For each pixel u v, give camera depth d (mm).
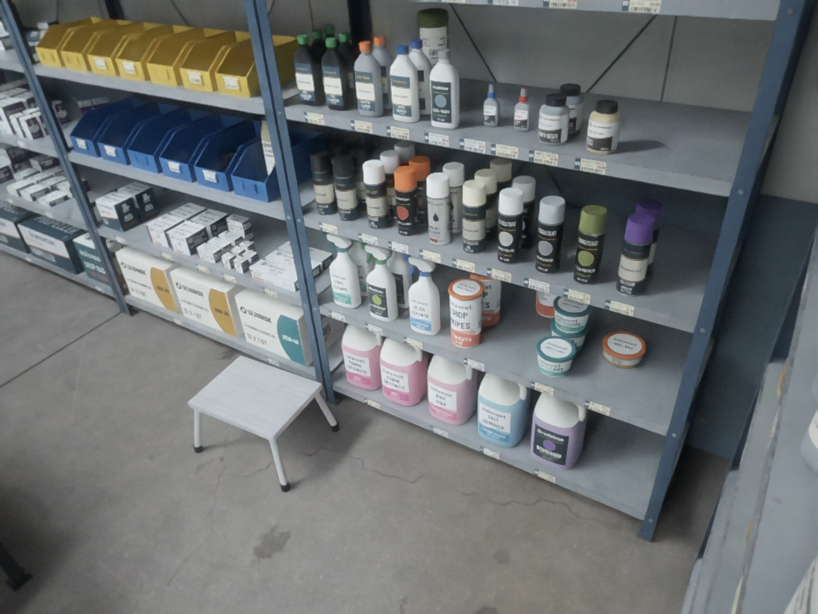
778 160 1641
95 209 3025
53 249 3263
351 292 2186
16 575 1951
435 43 1662
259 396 2252
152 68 2096
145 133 2485
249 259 2481
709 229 1829
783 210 1694
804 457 691
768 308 1858
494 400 2071
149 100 2730
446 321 2143
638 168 1370
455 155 2167
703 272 1660
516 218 1658
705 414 2174
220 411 2200
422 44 1627
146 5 2602
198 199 3055
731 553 1001
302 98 1828
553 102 1436
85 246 3079
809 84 1518
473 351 2005
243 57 2031
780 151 1627
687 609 1675
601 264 1718
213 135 2337
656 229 1561
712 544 1410
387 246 1912
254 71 1915
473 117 1680
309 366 2574
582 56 1769
